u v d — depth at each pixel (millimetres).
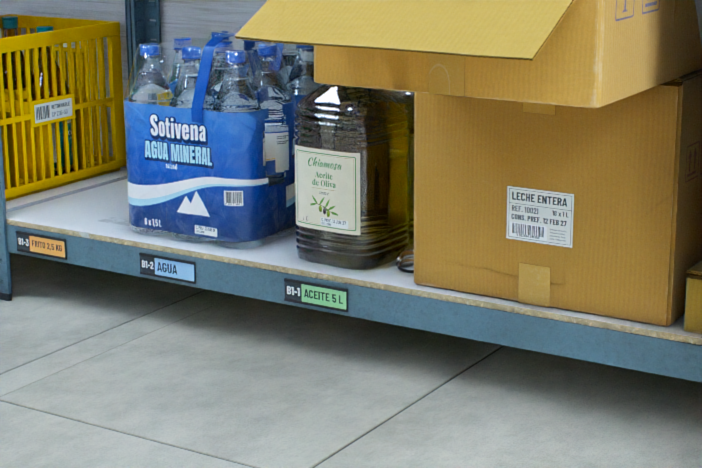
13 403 2067
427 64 1708
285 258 2251
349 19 1607
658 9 1731
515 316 2005
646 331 1905
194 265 2297
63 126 2737
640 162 1874
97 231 2422
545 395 2082
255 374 2175
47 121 2691
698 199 1935
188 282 2310
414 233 2090
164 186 2346
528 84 1644
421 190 2063
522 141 1958
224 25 2730
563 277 1971
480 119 1986
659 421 1984
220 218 2295
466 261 2048
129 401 2069
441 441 1921
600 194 1914
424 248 2082
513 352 2264
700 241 1965
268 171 2344
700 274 1864
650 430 1953
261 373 2179
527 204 1974
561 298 1979
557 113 1921
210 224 2311
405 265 2208
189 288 2613
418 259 2091
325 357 2247
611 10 1600
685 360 1883
